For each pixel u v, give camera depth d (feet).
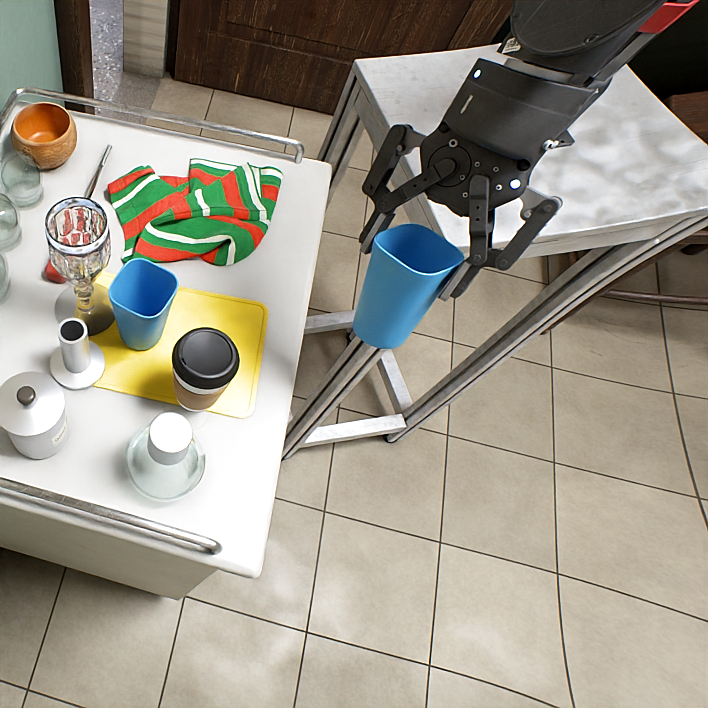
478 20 5.461
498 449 5.161
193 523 1.970
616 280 4.786
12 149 2.687
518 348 3.532
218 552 1.874
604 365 5.498
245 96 7.043
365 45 6.017
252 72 6.720
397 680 4.400
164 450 1.698
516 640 4.503
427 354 5.565
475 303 5.799
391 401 4.990
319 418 4.170
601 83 2.382
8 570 4.780
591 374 5.459
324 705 4.339
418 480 5.056
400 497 4.996
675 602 4.645
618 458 5.113
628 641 4.520
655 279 5.895
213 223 2.411
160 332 2.145
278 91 6.829
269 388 2.175
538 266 5.984
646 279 5.898
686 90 6.916
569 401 5.345
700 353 5.540
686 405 5.322
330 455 5.159
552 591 4.651
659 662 4.479
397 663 4.450
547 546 4.799
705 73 6.793
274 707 4.341
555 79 1.261
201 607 4.648
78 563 3.935
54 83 3.572
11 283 2.382
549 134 1.286
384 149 1.539
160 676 4.444
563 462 5.101
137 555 2.800
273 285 2.365
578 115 2.487
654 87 6.901
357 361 3.301
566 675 4.411
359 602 4.647
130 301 2.198
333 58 6.279
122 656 4.506
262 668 4.457
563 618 4.569
